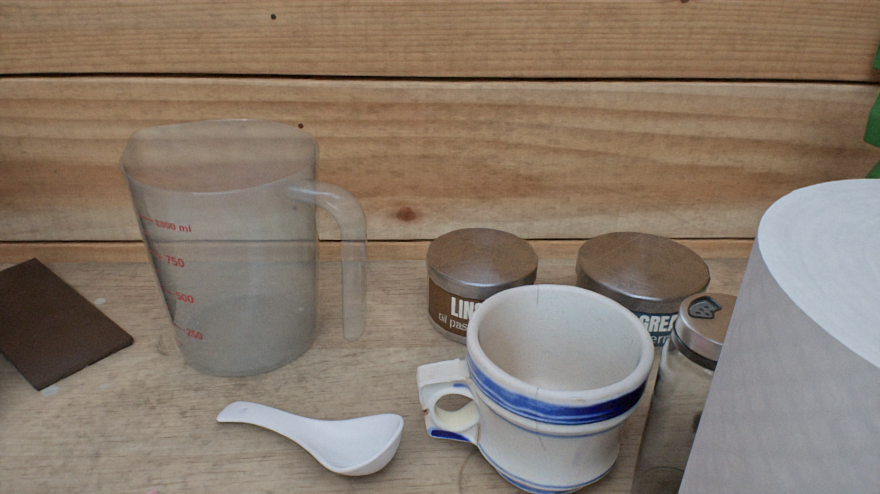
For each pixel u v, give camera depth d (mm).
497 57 521
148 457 405
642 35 519
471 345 361
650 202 594
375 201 578
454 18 504
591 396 329
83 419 430
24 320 502
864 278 168
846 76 545
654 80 548
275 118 536
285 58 513
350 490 389
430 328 518
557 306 413
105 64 507
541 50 520
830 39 529
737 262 614
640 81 545
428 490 390
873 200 206
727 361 196
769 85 546
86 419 430
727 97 549
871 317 154
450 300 488
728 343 198
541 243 609
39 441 412
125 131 535
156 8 489
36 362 463
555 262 605
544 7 504
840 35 527
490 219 594
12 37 493
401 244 601
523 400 336
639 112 551
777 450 169
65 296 530
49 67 506
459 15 504
